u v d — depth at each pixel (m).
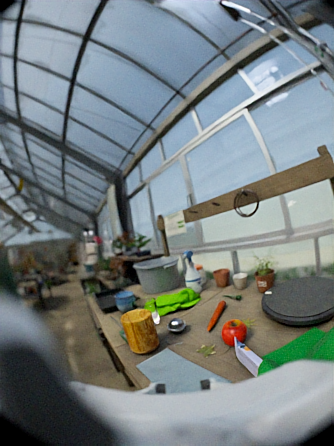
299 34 0.268
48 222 10.225
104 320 0.489
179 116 1.378
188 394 0.058
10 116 1.346
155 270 0.779
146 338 0.290
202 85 1.043
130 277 2.030
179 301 0.560
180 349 0.292
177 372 0.208
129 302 0.543
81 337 1.280
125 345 0.326
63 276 5.881
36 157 2.559
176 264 0.809
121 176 2.141
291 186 0.454
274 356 0.174
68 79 1.065
